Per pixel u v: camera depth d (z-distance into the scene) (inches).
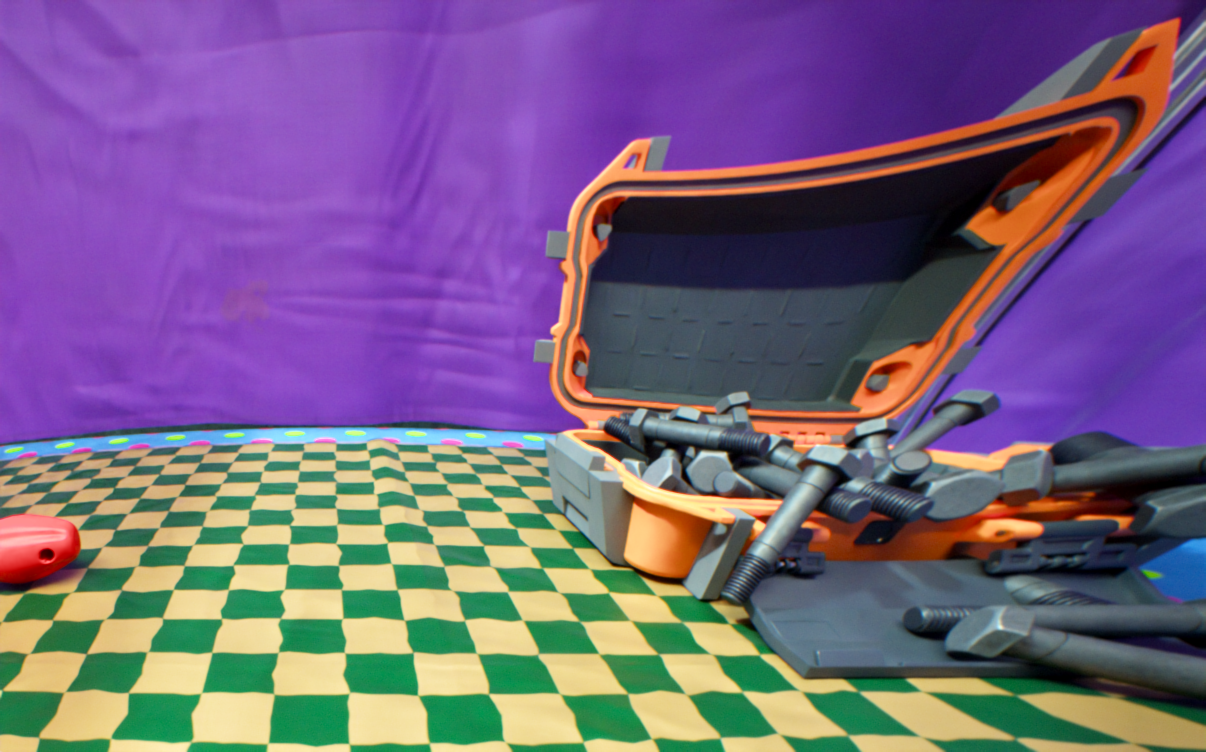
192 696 8.25
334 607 10.15
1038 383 16.74
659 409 13.42
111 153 17.08
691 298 12.78
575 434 13.22
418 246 18.38
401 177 17.01
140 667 8.86
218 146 16.97
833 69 14.97
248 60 15.52
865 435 11.64
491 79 15.55
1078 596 8.68
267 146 16.61
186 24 15.38
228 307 19.87
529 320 18.71
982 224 11.57
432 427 28.40
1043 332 16.50
